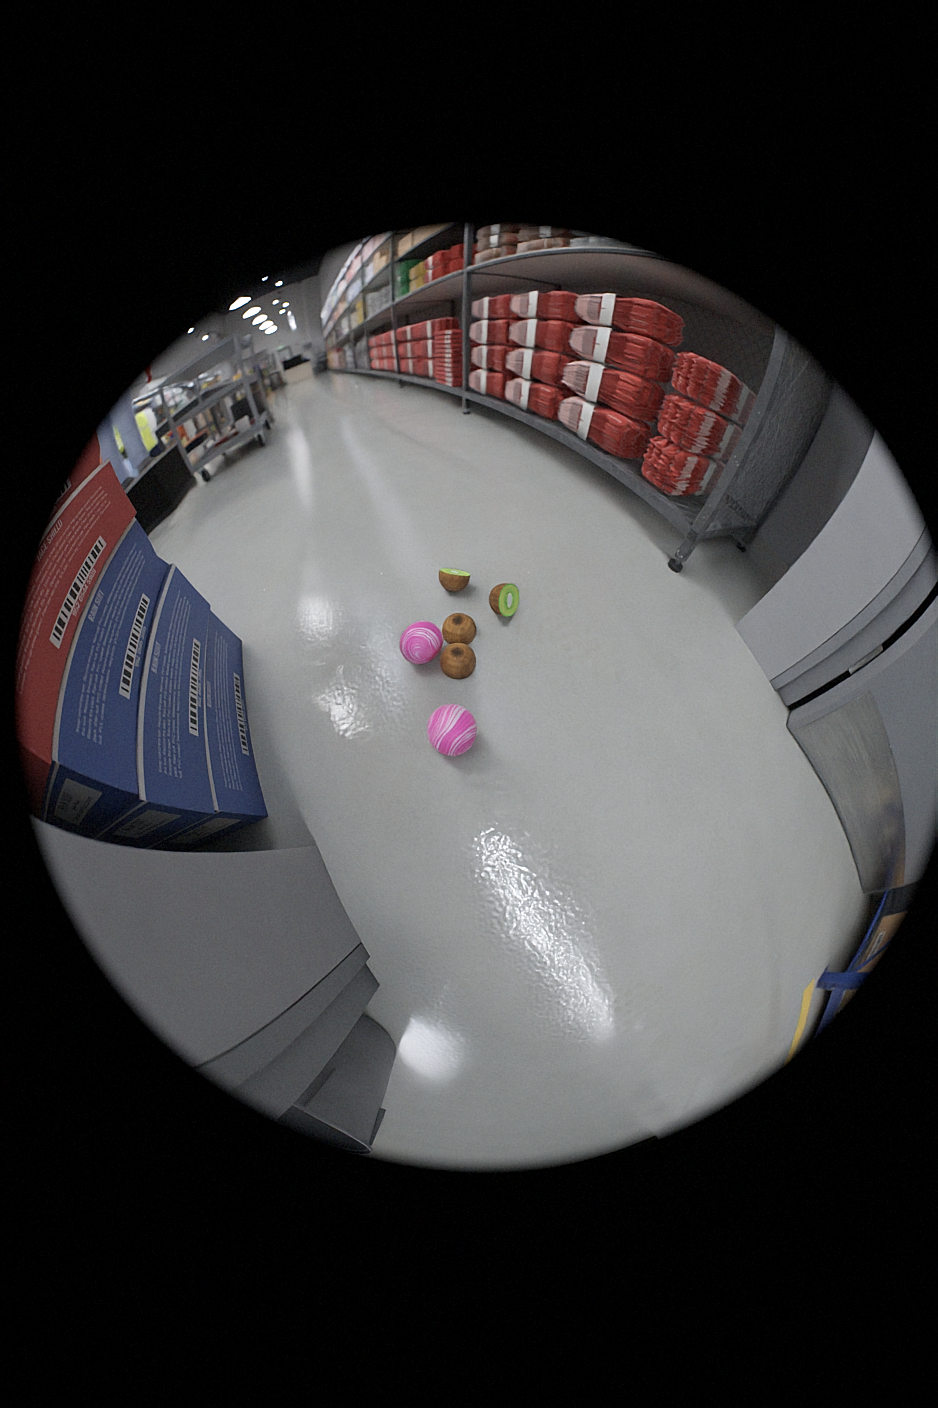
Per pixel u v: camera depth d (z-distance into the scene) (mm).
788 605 359
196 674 291
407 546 560
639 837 361
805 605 319
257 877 199
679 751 409
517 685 445
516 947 305
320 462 776
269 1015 89
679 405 312
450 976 285
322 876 314
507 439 811
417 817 370
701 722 428
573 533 591
